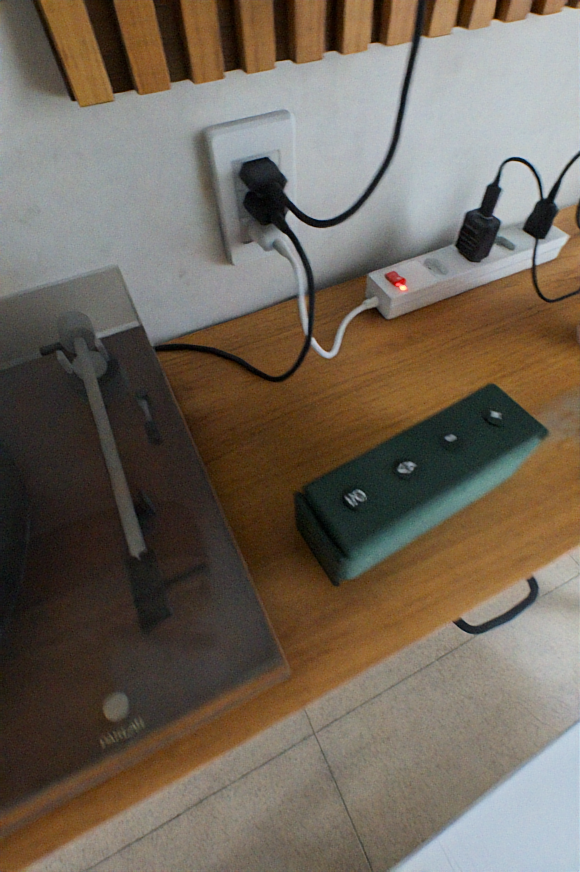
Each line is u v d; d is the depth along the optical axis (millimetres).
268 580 316
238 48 294
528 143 492
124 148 321
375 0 310
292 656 287
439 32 333
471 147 461
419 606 303
